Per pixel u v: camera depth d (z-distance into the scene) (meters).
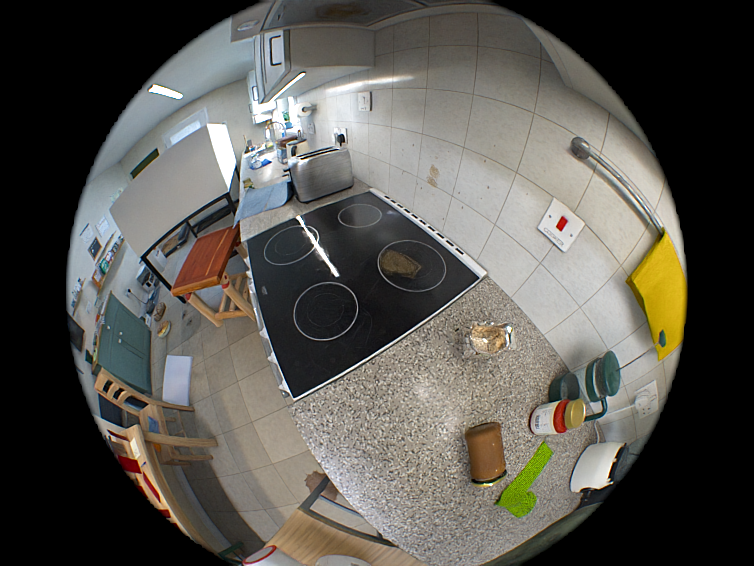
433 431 0.285
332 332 0.405
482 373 0.346
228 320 1.368
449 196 0.486
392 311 0.436
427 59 0.221
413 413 0.308
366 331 0.408
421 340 0.395
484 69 0.157
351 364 0.365
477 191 0.399
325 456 0.254
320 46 0.206
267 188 0.865
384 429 0.291
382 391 0.334
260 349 1.244
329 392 0.331
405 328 0.412
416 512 0.178
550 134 0.163
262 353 1.228
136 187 0.421
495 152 0.295
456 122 0.320
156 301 1.430
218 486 0.503
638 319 0.104
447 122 0.339
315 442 0.270
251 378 1.108
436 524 0.151
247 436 0.850
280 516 0.492
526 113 0.174
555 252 0.287
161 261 1.707
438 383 0.341
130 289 1.048
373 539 0.167
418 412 0.309
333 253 0.544
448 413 0.303
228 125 1.683
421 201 0.595
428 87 0.296
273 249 0.562
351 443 0.273
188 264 0.949
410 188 0.605
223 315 1.253
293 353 0.374
